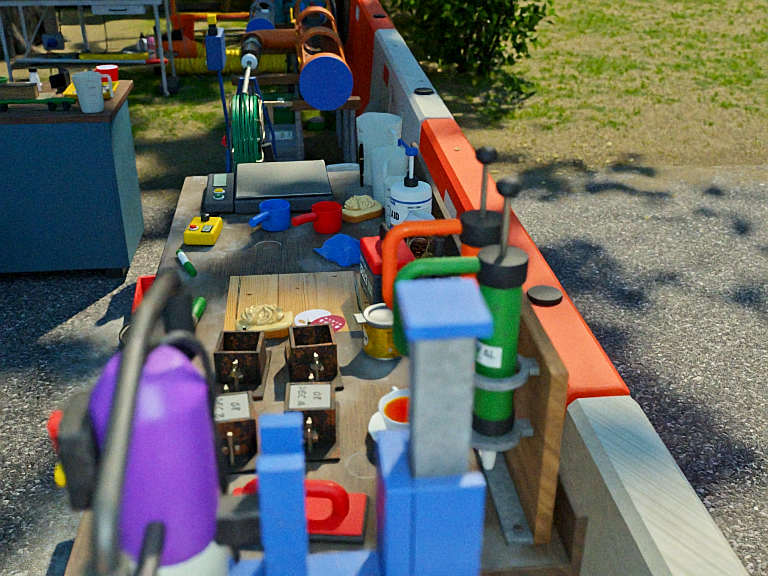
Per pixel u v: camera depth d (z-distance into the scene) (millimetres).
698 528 1414
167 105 6739
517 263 1094
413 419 764
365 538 1280
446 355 724
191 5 10994
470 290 745
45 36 7165
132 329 697
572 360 1882
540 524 1252
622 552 1466
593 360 1882
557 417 1167
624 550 1458
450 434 762
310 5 6013
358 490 1377
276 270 2105
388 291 1262
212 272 2095
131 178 4107
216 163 5495
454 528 786
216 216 2419
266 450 807
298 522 768
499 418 1203
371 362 1723
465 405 750
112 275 4005
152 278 3729
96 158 3727
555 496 1291
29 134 3652
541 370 1182
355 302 1952
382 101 4959
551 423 1170
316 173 2560
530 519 1280
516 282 1103
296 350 1626
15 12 8555
